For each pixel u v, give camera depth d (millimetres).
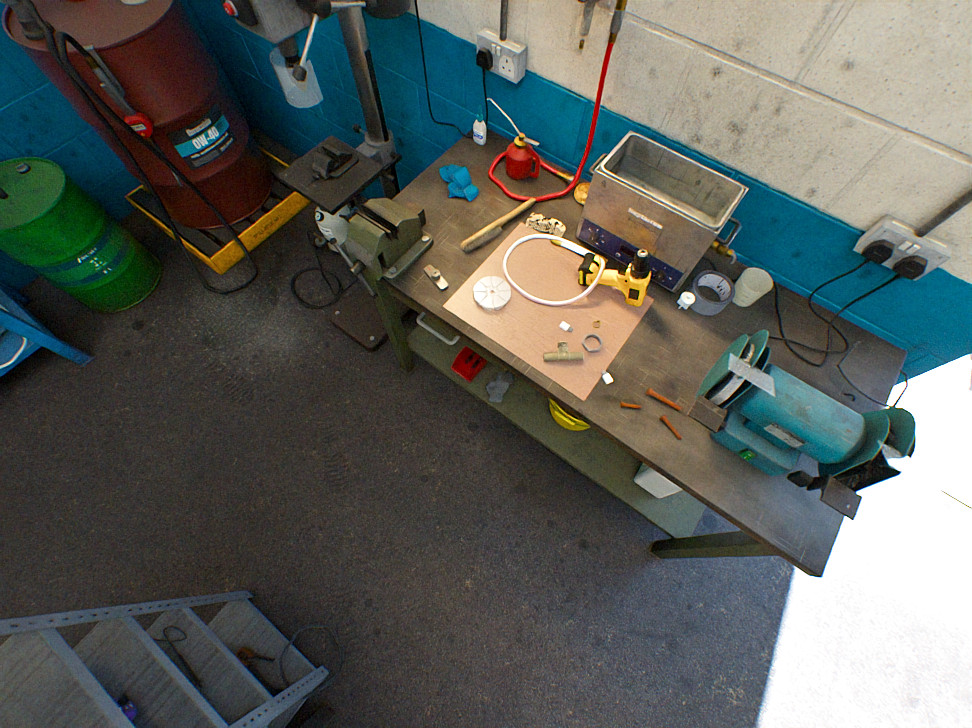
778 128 1012
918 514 1879
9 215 1716
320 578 1732
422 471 1912
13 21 1577
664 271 1191
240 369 2094
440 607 1698
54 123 2004
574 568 1765
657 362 1157
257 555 1762
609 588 1737
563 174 1404
